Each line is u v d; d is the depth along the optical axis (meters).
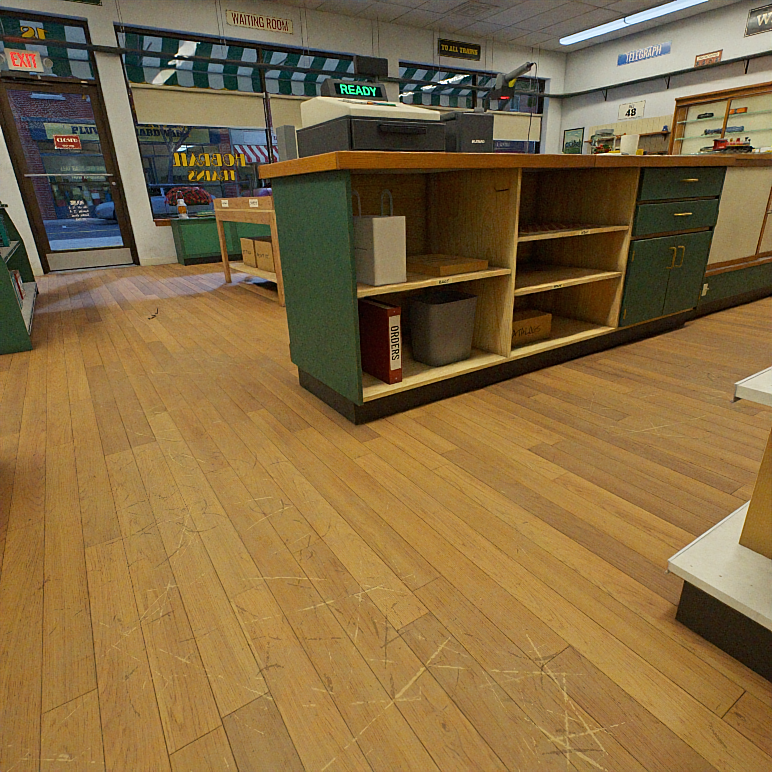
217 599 1.052
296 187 1.761
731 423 1.737
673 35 7.906
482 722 0.791
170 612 1.023
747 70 7.215
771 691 0.825
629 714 0.796
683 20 7.746
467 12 7.032
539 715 0.799
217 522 1.303
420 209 2.345
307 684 0.862
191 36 6.235
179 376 2.394
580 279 2.266
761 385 0.770
